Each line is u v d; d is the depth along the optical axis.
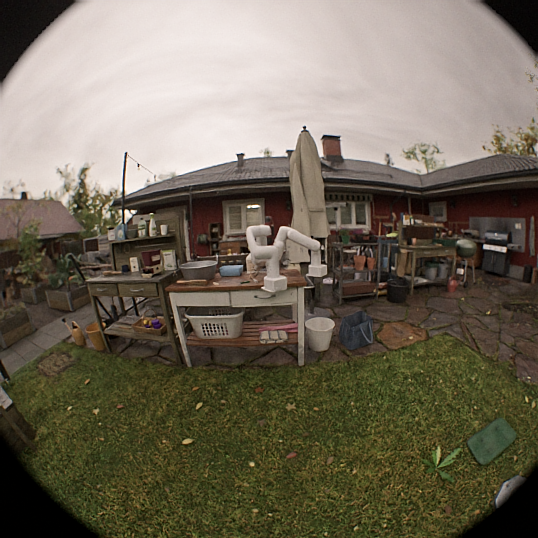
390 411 0.902
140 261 1.833
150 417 0.858
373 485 0.432
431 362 1.253
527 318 1.137
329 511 0.342
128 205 5.189
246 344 1.526
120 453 0.497
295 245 6.185
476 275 3.431
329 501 0.403
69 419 0.506
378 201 6.606
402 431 0.724
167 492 0.375
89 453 0.371
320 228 2.152
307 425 0.938
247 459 0.691
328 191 6.343
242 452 0.736
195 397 1.161
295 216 2.243
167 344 1.859
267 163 7.814
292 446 0.779
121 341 1.763
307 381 1.348
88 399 0.785
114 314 1.767
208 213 6.352
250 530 0.252
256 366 1.593
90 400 0.791
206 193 5.629
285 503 0.416
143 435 0.702
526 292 1.762
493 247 3.093
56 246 5.895
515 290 2.016
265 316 2.652
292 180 2.225
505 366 0.757
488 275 3.256
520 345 0.848
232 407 1.090
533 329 0.896
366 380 1.265
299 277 1.578
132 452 0.544
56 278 2.394
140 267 1.790
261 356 1.746
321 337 1.720
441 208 5.676
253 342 1.557
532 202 1.838
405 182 5.894
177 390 1.187
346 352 1.692
